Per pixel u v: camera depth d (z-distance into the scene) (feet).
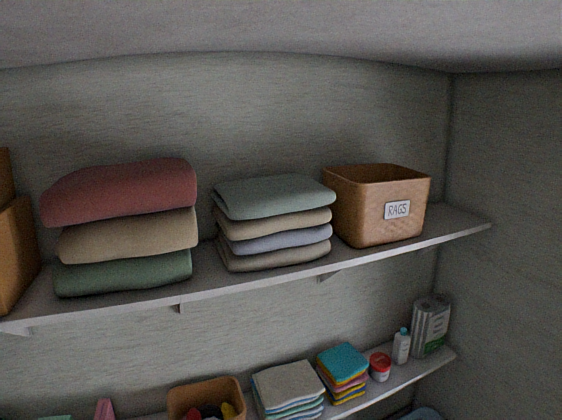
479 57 2.656
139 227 2.295
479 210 3.984
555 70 2.833
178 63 2.971
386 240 3.211
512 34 1.734
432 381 5.023
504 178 3.555
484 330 3.973
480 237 3.996
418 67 3.946
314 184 3.071
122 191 2.202
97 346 3.269
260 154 3.464
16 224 2.322
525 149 3.239
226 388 3.805
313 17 1.858
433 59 3.138
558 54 2.187
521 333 3.416
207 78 3.100
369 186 2.949
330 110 3.635
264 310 3.905
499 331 3.730
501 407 3.694
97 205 2.140
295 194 2.712
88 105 2.755
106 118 2.844
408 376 4.123
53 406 3.214
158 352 3.543
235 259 2.749
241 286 2.618
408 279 4.701
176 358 3.638
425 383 5.195
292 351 4.200
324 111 3.612
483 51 2.360
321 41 2.641
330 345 4.416
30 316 2.080
